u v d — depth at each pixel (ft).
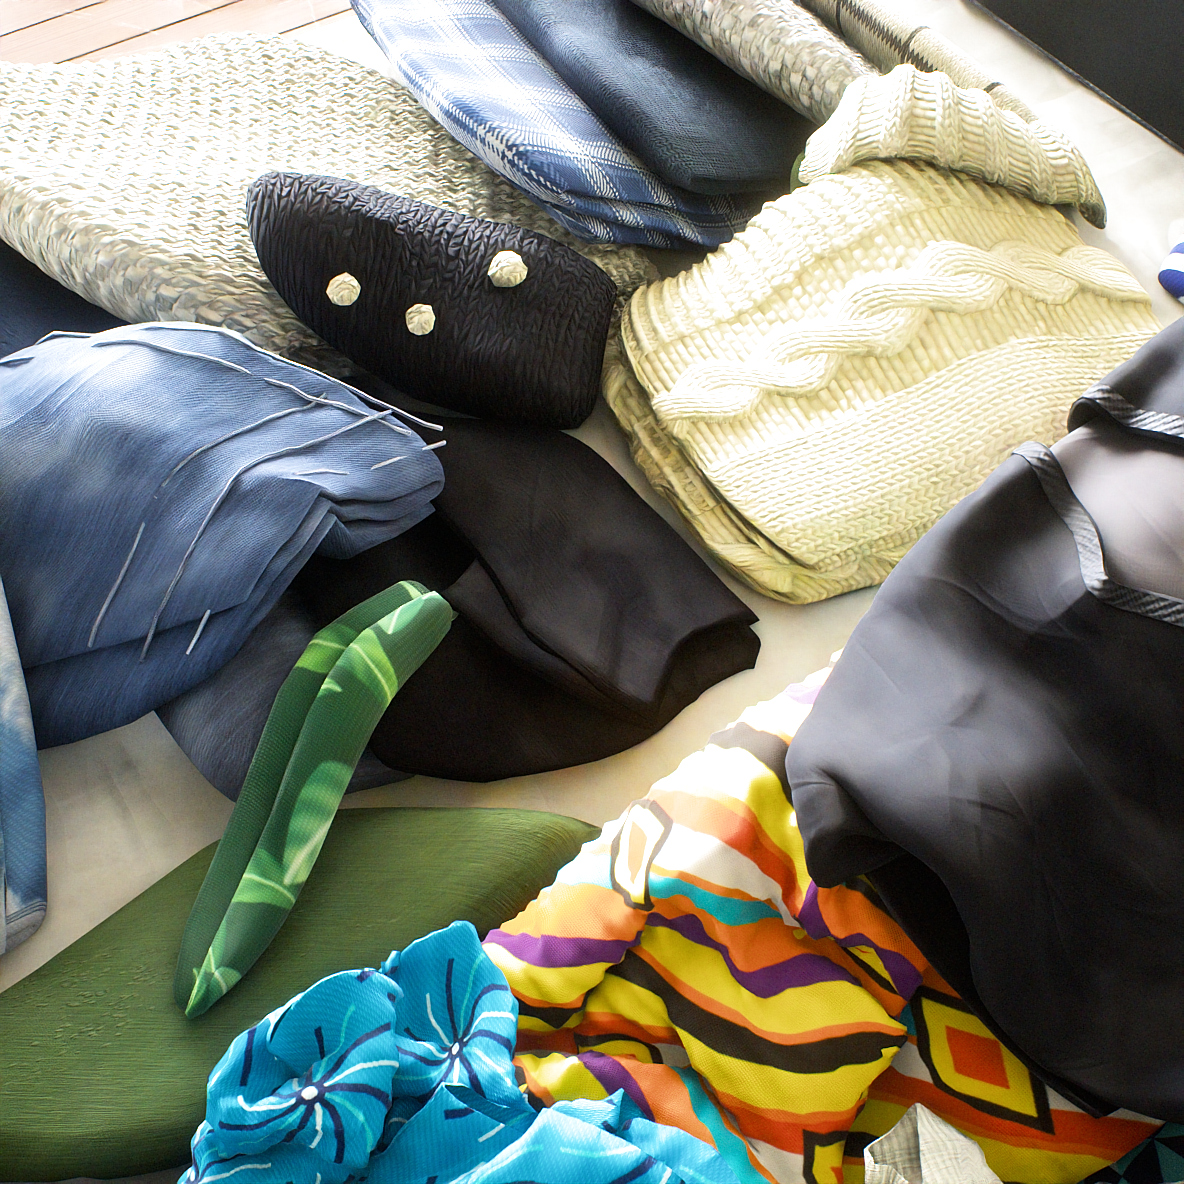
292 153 4.325
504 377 3.976
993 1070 3.327
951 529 3.417
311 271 3.880
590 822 3.831
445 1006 3.337
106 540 3.637
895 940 3.328
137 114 4.317
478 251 4.011
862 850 3.236
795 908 3.338
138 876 3.769
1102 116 4.651
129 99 4.352
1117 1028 3.230
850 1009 3.331
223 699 3.628
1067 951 3.230
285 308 4.001
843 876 3.233
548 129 4.167
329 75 4.469
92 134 4.202
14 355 3.799
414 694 3.706
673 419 4.041
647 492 4.170
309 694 3.535
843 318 4.047
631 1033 3.413
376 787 3.843
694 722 3.911
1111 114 4.651
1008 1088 3.320
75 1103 3.410
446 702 3.741
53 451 3.652
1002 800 3.180
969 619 3.370
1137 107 4.608
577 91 4.311
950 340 4.013
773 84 4.375
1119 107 4.638
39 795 3.701
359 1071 3.131
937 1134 3.260
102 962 3.532
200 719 3.644
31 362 3.751
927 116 4.055
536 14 4.314
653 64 4.364
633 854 3.393
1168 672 3.301
